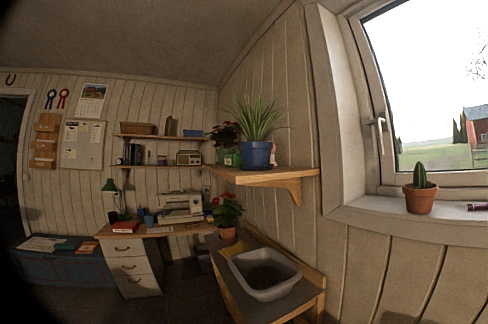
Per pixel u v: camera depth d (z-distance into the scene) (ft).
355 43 1.706
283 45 2.241
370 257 0.944
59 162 1.950
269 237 2.176
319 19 1.550
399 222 0.817
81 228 1.955
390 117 1.410
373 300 0.778
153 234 2.453
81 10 0.948
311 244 1.468
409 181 1.175
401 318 0.532
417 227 0.718
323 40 1.491
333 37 1.590
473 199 0.696
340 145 1.277
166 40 2.749
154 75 4.136
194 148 5.028
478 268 0.364
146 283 1.853
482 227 0.429
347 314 0.890
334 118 1.348
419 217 0.722
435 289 0.492
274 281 1.205
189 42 3.032
